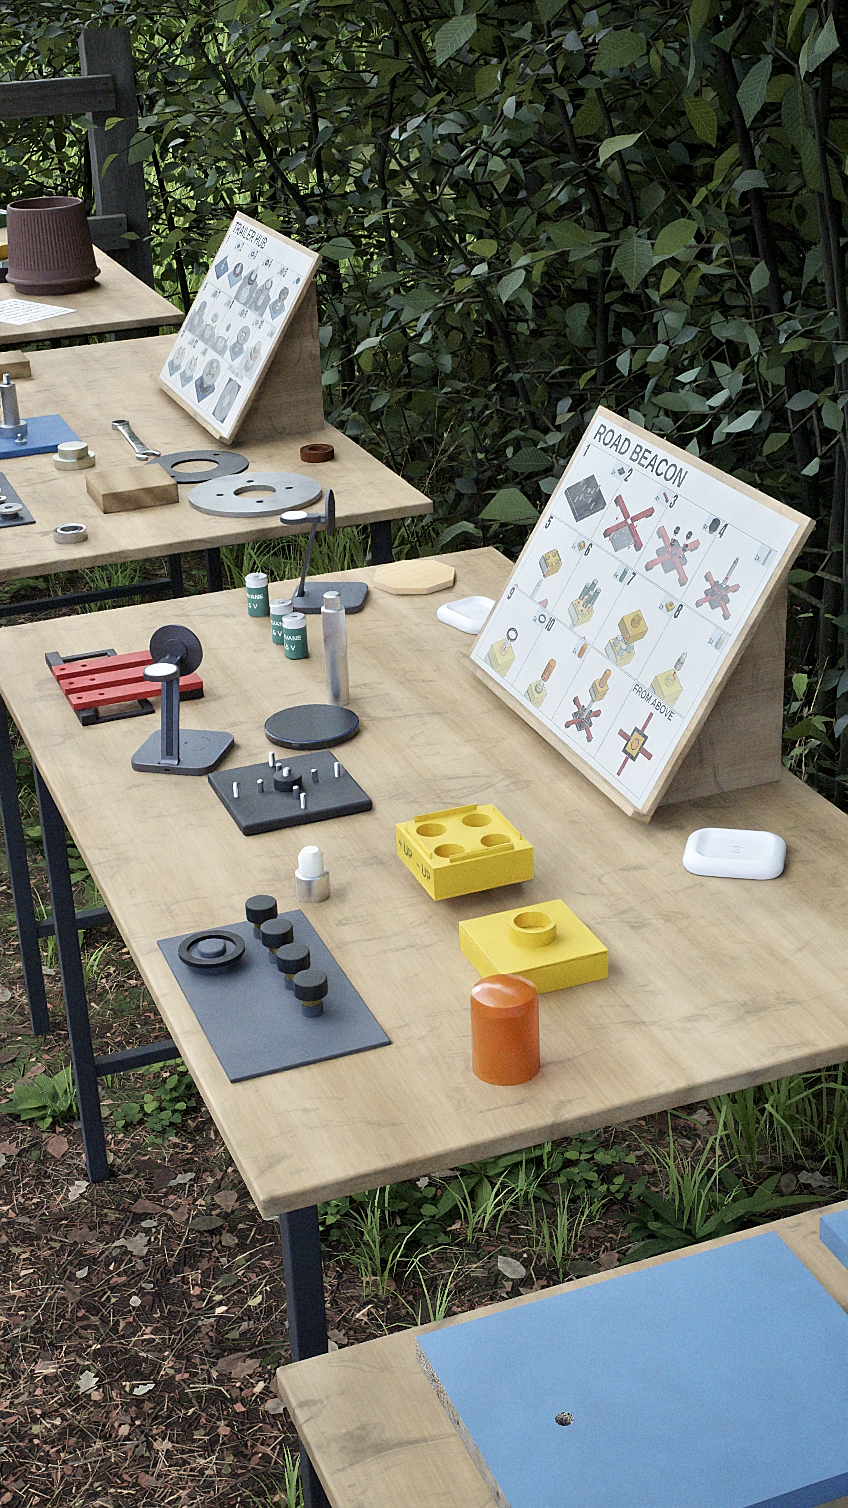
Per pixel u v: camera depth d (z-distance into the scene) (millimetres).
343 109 4702
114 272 4372
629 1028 1569
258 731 2115
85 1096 2601
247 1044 1563
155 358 3639
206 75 5207
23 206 4234
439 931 1718
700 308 3381
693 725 1844
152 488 2825
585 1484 1118
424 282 4243
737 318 2690
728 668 1831
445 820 1799
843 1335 1219
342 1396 1214
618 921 1722
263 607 2417
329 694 2163
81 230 4171
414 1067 1532
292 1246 1516
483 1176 2629
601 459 2134
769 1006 1590
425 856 1737
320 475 2941
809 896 1748
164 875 1830
